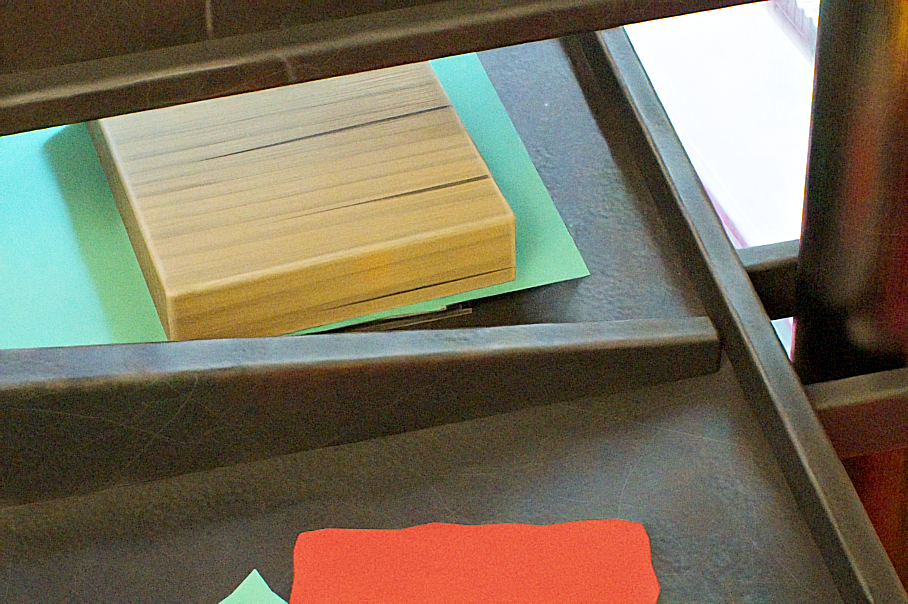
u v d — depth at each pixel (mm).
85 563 872
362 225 921
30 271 953
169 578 867
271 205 931
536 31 787
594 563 867
